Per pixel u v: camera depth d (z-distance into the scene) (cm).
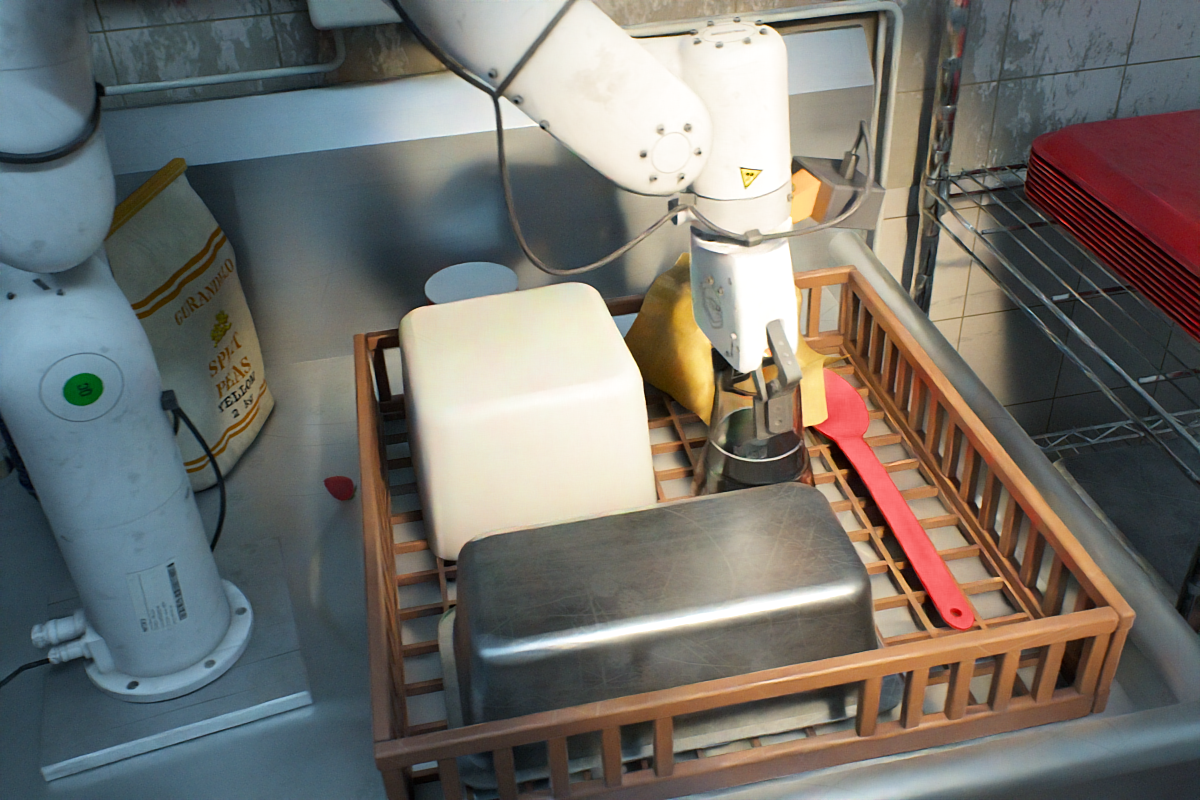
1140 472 132.7
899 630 90.0
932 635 87.7
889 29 123.3
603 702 72.8
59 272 74.2
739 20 79.6
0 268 75.6
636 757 79.4
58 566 100.5
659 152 71.5
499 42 67.9
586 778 78.6
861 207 85.0
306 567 98.9
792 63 119.8
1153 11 128.1
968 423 94.8
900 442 109.2
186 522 82.6
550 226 122.3
